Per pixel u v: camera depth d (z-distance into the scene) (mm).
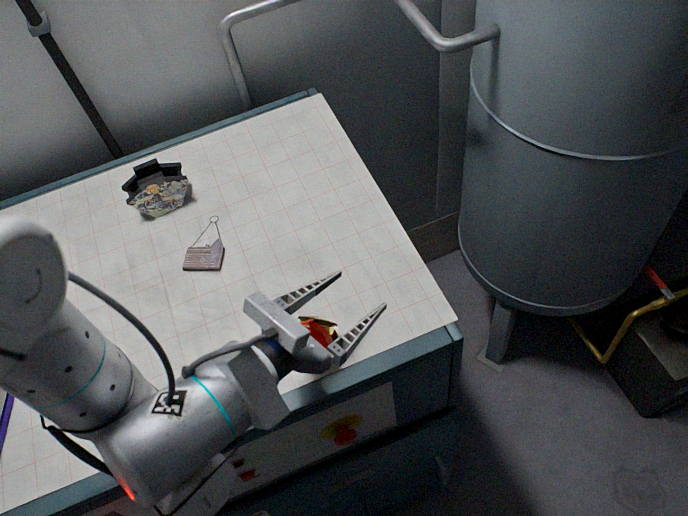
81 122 1219
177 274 1054
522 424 1818
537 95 1014
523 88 1027
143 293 1040
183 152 1227
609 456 1735
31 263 438
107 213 1158
